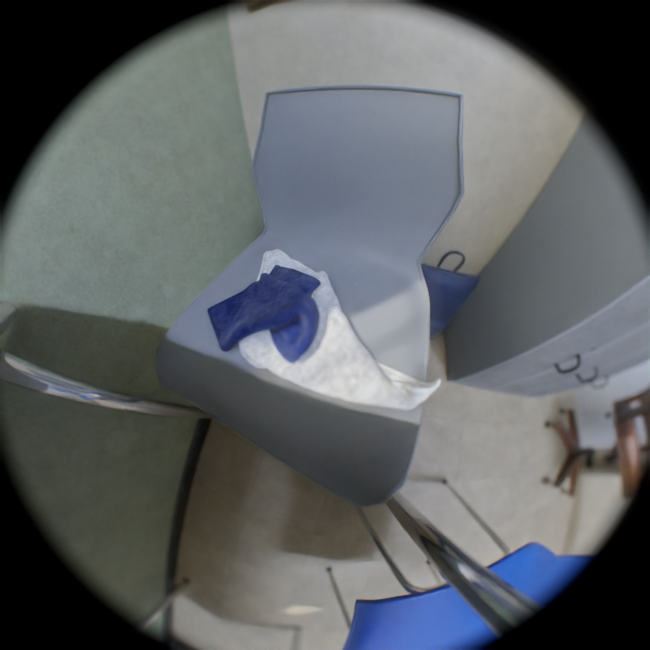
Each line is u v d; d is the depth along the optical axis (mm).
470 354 528
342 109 114
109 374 172
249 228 545
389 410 183
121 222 130
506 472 380
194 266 369
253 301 264
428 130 99
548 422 416
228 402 199
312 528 367
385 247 287
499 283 397
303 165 211
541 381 347
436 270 454
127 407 168
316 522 381
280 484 455
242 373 220
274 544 318
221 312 260
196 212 298
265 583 199
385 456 153
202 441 495
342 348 203
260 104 187
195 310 254
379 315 268
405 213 225
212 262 433
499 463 415
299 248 344
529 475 324
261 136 158
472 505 342
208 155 226
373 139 145
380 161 172
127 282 191
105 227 104
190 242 324
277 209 294
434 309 544
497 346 388
